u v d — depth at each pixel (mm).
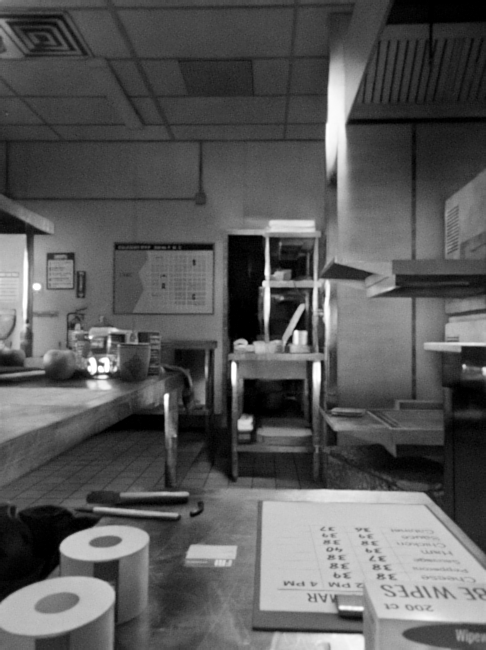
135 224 5703
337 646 383
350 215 3441
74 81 4433
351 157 3452
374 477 2455
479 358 692
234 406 3468
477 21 3043
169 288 5659
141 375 1178
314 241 3600
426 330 3401
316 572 493
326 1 3370
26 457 543
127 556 415
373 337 3412
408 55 3167
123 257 5687
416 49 3157
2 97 4736
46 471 3726
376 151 3447
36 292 5698
